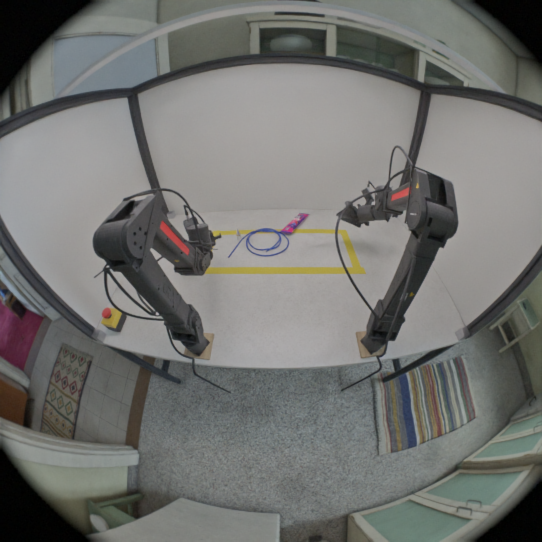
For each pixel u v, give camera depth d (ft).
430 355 2.086
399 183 2.827
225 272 2.251
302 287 2.094
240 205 3.248
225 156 2.567
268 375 3.552
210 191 3.007
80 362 3.064
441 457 1.787
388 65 2.237
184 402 3.019
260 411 3.030
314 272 2.248
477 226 1.429
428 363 3.442
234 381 3.438
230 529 0.837
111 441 1.955
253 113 2.091
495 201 1.101
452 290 1.903
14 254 0.479
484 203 1.265
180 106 1.863
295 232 2.807
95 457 0.995
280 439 2.644
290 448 2.515
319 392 3.286
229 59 1.368
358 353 1.555
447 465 1.579
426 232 0.845
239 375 3.533
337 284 2.119
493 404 2.145
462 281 1.725
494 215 1.152
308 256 2.442
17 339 2.500
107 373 3.102
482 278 1.397
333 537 0.967
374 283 2.122
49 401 1.817
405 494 1.420
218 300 1.969
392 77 1.429
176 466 2.012
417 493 1.225
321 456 2.372
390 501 1.395
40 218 0.783
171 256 1.179
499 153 0.851
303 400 3.185
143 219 0.719
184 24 0.425
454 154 1.531
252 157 2.608
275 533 0.842
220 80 1.663
